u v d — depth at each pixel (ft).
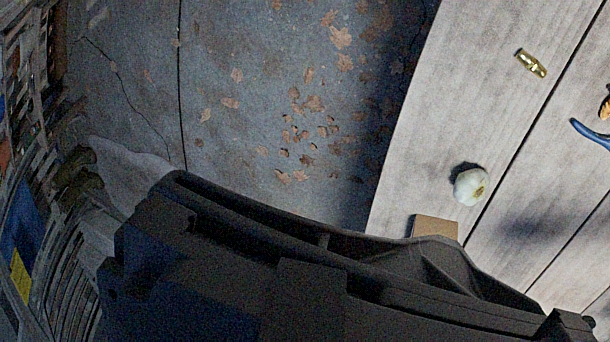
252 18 3.161
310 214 4.938
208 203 0.166
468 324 0.225
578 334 0.219
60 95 2.508
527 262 1.800
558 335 0.215
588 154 1.416
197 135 3.906
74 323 3.409
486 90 1.214
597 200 1.575
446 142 1.327
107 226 4.388
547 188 1.506
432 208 1.521
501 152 1.376
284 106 3.856
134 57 3.022
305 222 0.240
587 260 1.839
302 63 3.572
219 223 0.166
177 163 4.123
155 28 2.903
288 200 4.741
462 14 1.048
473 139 1.330
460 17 1.053
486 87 1.207
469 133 1.312
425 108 1.234
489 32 1.091
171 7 2.823
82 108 2.963
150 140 3.809
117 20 2.621
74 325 3.421
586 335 0.223
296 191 4.653
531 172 1.447
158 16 2.829
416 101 1.214
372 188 4.734
